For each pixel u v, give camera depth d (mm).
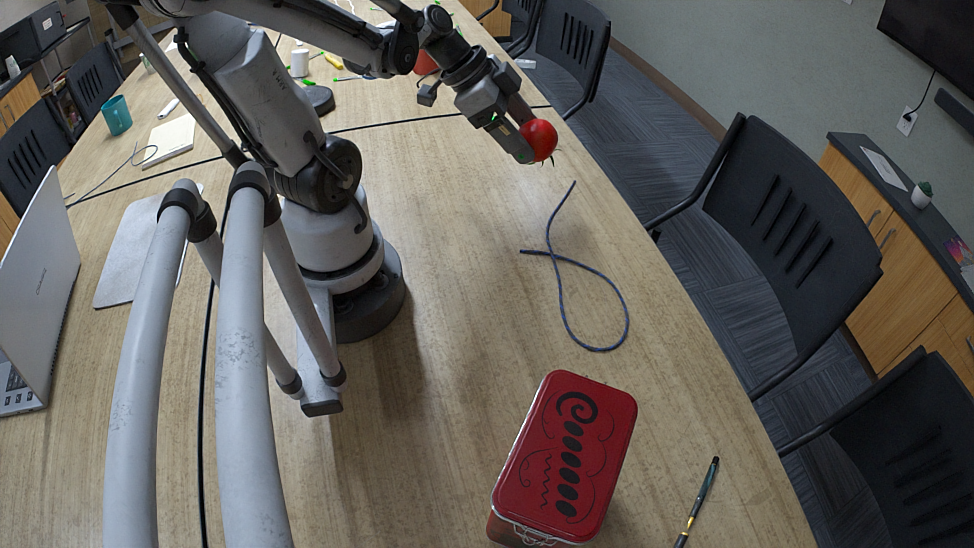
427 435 472
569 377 336
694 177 2082
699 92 2415
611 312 593
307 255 462
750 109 2041
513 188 756
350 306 522
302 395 398
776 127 1893
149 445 101
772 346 1427
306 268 481
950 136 922
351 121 893
